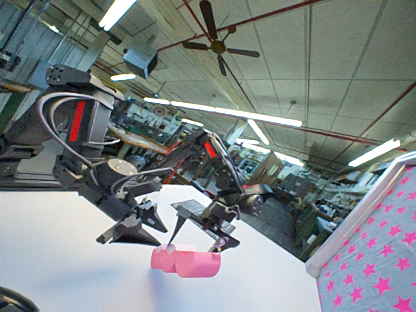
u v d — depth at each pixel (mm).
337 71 1887
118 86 6903
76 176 249
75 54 2715
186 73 3847
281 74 2413
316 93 2502
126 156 3076
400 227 354
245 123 4943
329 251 553
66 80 252
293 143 6127
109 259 290
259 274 427
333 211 3578
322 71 1993
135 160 2475
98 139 293
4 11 1981
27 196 354
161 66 4021
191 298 278
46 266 231
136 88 7490
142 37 2959
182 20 2061
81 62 2815
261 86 3024
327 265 521
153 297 253
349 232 536
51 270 228
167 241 414
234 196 328
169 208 615
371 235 431
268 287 388
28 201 341
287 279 453
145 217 306
